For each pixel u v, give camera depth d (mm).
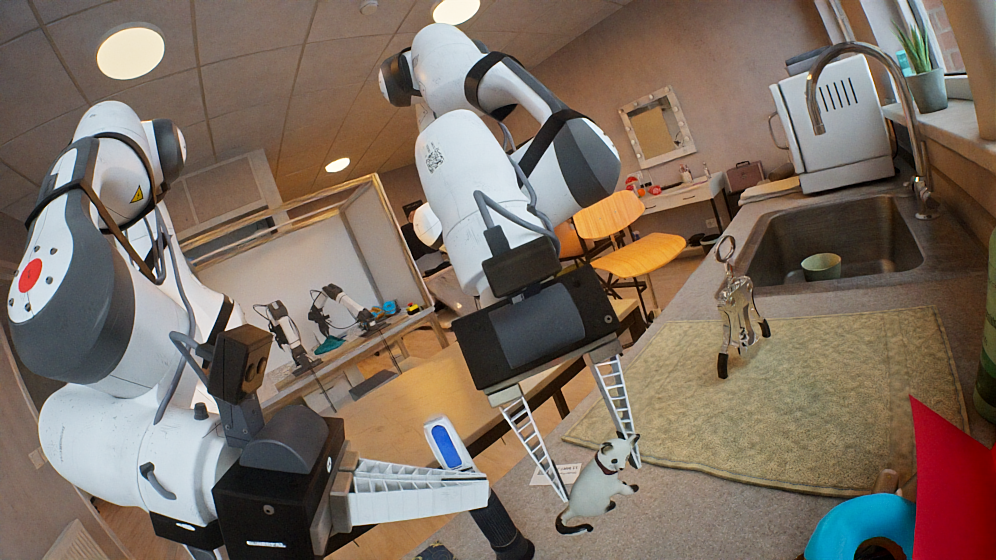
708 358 431
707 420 331
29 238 131
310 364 2046
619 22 2915
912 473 137
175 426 176
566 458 385
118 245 415
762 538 184
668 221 3480
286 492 159
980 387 123
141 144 293
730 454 274
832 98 650
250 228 3227
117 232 202
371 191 2568
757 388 332
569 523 291
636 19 2784
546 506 324
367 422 737
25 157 928
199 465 167
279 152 3138
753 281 637
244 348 182
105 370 147
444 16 1990
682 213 3326
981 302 190
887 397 209
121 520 2011
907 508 99
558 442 420
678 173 3190
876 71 731
